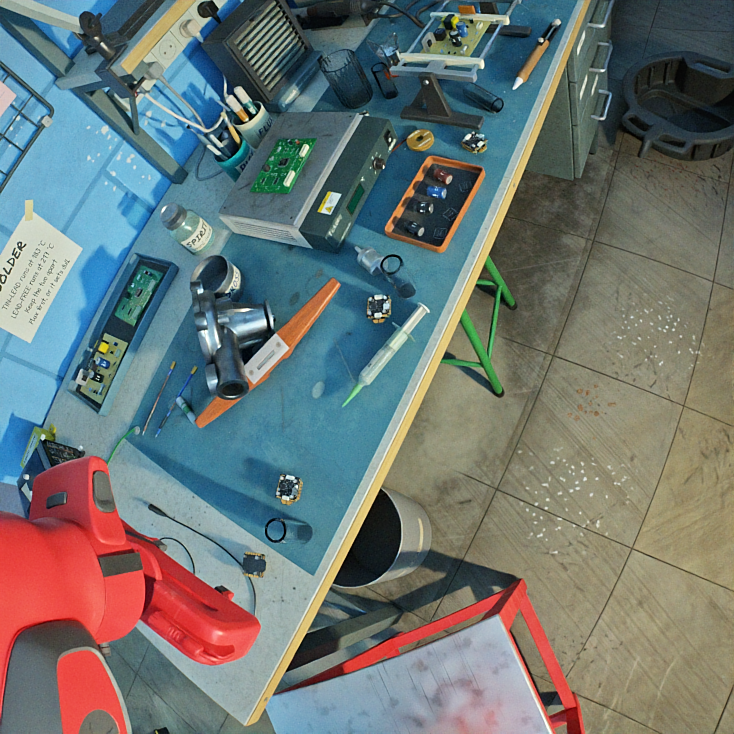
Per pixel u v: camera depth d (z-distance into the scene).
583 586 1.096
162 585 0.327
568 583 1.114
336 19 0.863
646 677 0.949
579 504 1.169
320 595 0.577
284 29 0.803
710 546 0.991
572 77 0.811
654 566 1.038
